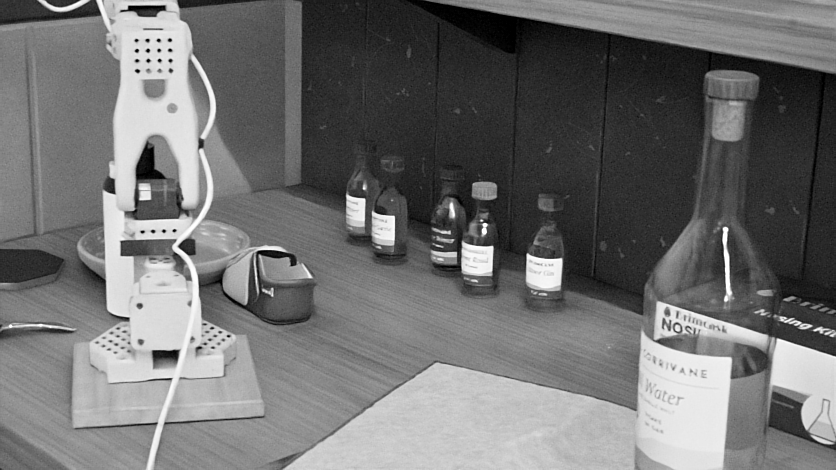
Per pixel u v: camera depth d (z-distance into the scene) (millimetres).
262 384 1153
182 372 1117
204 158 1171
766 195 1256
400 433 1067
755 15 982
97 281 1374
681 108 1305
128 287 1270
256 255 1283
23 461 1059
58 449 1033
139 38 1117
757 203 1264
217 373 1123
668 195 1333
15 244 1474
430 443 1052
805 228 1235
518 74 1441
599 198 1397
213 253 1437
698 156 1301
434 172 1557
